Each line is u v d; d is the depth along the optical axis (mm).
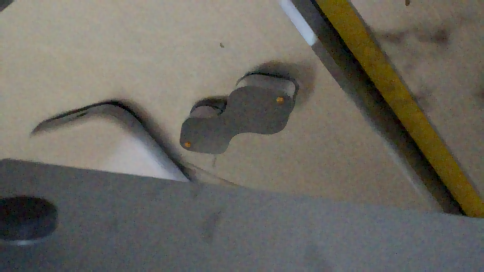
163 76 244
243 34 212
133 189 60
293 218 58
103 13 230
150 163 275
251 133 250
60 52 257
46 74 273
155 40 230
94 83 265
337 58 211
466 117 202
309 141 240
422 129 229
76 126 275
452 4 174
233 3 203
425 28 183
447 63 189
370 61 214
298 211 60
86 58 254
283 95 211
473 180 222
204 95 243
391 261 51
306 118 231
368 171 240
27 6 243
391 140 227
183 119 260
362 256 52
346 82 213
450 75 192
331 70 210
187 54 229
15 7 247
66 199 55
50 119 300
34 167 62
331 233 56
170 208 56
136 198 58
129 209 55
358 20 204
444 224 62
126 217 53
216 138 244
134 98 262
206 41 221
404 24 184
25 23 252
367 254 52
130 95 261
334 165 245
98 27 237
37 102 293
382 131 224
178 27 221
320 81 214
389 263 51
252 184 276
